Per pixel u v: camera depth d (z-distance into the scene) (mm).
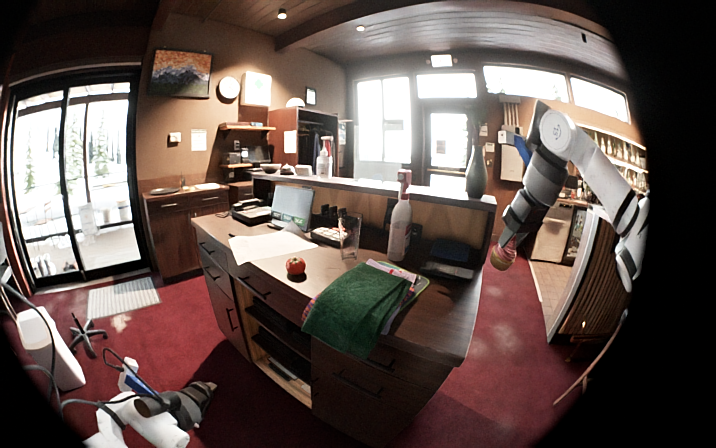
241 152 2536
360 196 1035
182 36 1840
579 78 1011
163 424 122
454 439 351
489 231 543
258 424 631
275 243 832
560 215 1479
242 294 929
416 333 346
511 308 1199
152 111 1832
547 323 760
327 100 3863
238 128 2482
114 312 1170
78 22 723
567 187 1502
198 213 2043
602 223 380
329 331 404
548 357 475
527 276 1547
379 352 402
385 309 393
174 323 1316
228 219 1121
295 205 964
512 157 2286
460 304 402
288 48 2766
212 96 2336
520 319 1018
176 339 1153
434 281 524
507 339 895
